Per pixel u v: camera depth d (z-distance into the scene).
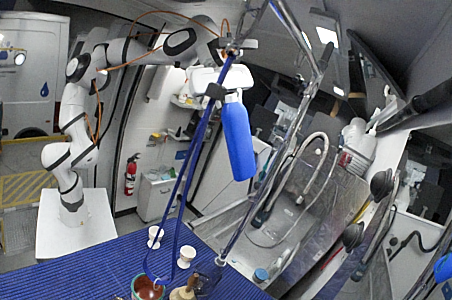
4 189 1.035
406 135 0.300
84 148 0.577
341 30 0.419
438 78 0.164
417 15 0.161
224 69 0.174
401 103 0.350
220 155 2.073
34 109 1.763
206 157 2.181
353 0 0.255
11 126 1.490
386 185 0.328
